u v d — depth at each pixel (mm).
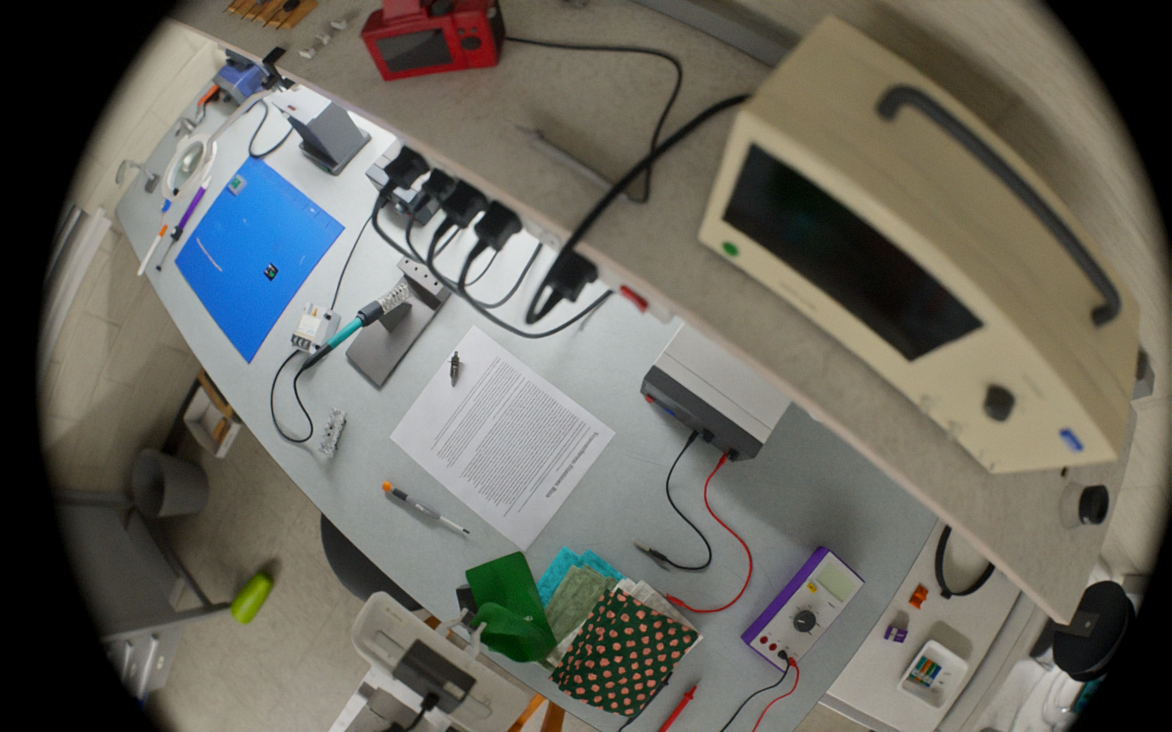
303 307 786
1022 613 765
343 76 412
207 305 789
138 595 1068
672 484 730
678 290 363
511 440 742
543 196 378
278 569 1550
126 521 1414
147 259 810
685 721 660
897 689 780
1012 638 745
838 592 654
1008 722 652
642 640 636
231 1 473
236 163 856
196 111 883
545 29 415
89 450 1100
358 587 945
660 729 651
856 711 798
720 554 711
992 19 229
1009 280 205
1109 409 191
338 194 826
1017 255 208
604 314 777
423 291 774
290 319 782
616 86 399
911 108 224
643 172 381
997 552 322
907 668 785
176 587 1363
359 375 763
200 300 794
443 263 795
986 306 206
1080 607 632
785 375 351
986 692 704
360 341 760
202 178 565
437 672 389
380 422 749
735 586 701
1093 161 249
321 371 764
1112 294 175
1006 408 236
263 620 1507
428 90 402
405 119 396
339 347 771
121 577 1045
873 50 233
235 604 1423
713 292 362
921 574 826
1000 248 208
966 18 248
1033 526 325
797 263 304
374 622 457
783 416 747
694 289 363
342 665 1486
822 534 713
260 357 770
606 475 733
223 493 1599
